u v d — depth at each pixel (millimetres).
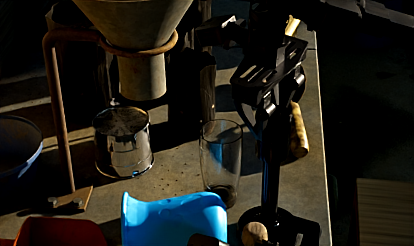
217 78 1546
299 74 1018
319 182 1254
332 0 885
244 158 1311
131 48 1009
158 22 969
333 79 3110
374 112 2896
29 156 1284
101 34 1051
